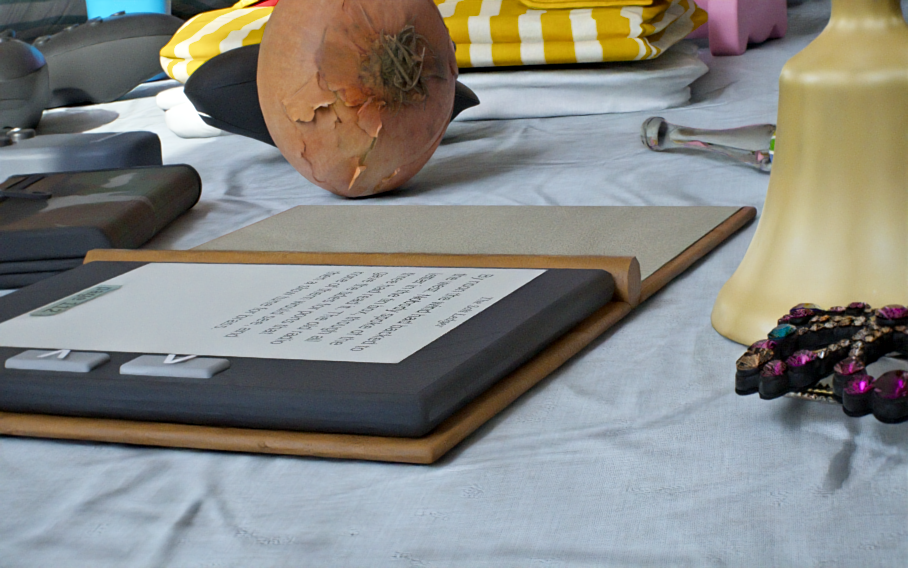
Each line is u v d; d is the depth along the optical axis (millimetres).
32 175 716
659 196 662
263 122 784
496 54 869
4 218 622
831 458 363
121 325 460
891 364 424
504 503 353
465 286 474
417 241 586
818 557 313
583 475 365
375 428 381
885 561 309
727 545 323
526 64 871
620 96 880
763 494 346
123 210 621
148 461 396
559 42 864
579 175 720
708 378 425
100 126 987
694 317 482
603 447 381
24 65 915
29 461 403
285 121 685
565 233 580
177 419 401
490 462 378
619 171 721
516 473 370
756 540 324
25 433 415
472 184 719
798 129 448
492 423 404
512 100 878
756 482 353
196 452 400
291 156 695
